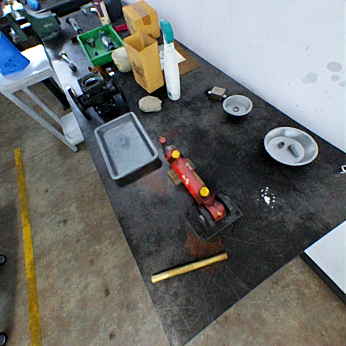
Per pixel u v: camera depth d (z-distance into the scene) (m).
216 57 0.835
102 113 0.728
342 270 0.872
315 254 0.983
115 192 0.564
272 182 0.504
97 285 1.217
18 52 1.161
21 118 2.281
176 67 0.610
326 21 0.447
